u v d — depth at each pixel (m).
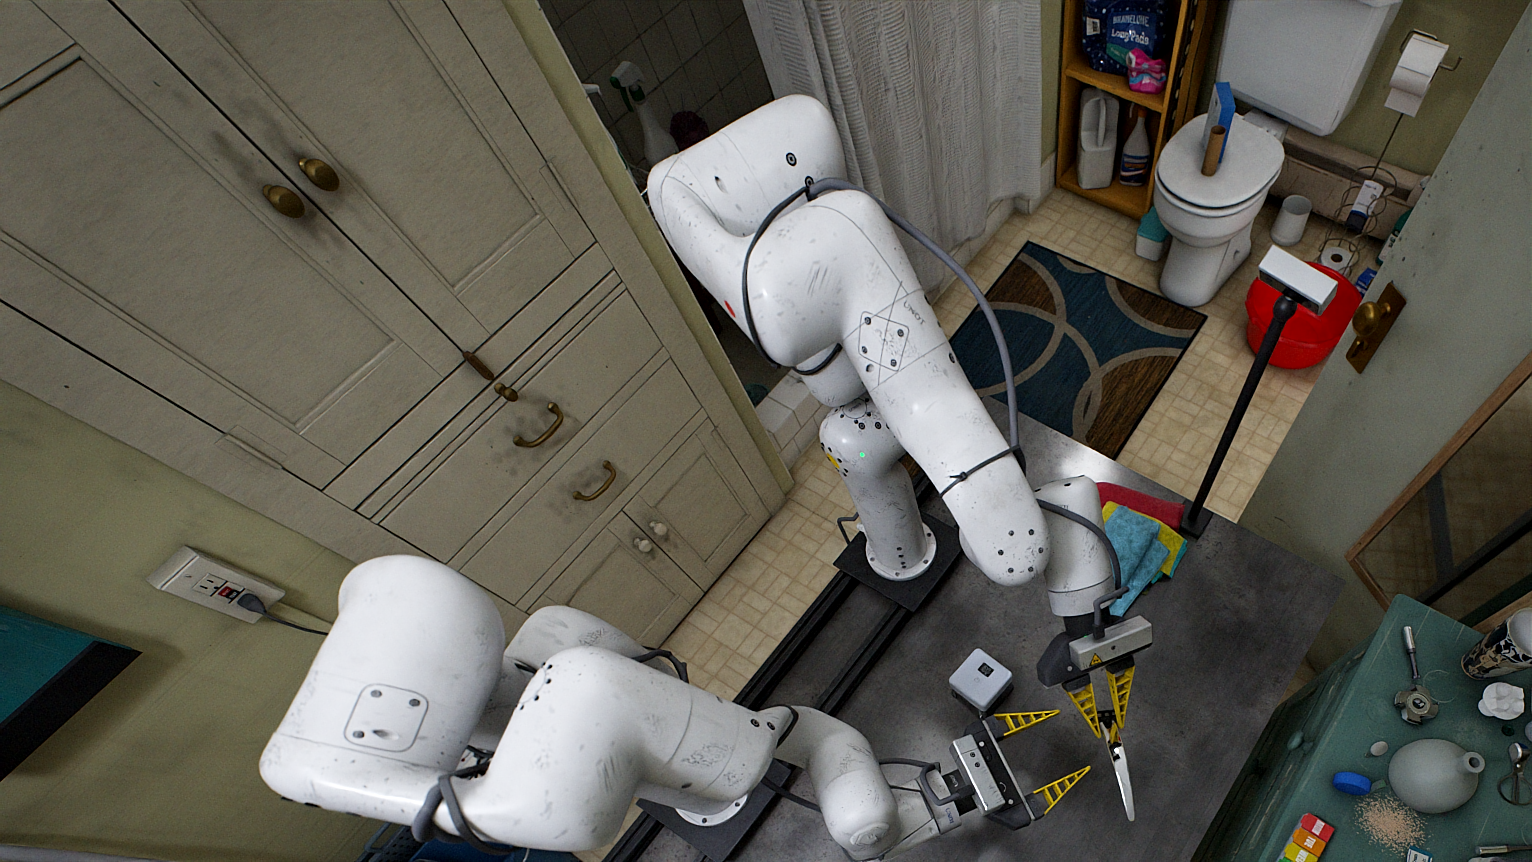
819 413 2.045
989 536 0.538
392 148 0.894
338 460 1.018
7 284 0.696
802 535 1.983
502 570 1.341
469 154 0.966
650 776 0.446
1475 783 0.853
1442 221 0.989
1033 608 1.068
